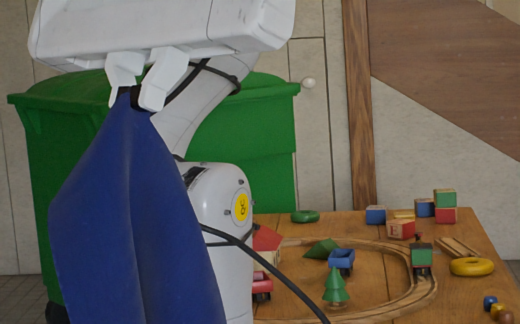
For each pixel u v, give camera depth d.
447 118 3.510
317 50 3.491
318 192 3.586
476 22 3.442
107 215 0.731
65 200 0.741
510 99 3.485
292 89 2.744
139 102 0.741
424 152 3.540
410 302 1.762
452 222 2.341
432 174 3.553
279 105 2.748
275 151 2.759
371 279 1.946
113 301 0.733
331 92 3.516
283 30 0.713
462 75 3.478
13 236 3.682
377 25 3.463
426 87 3.493
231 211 0.982
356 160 3.543
